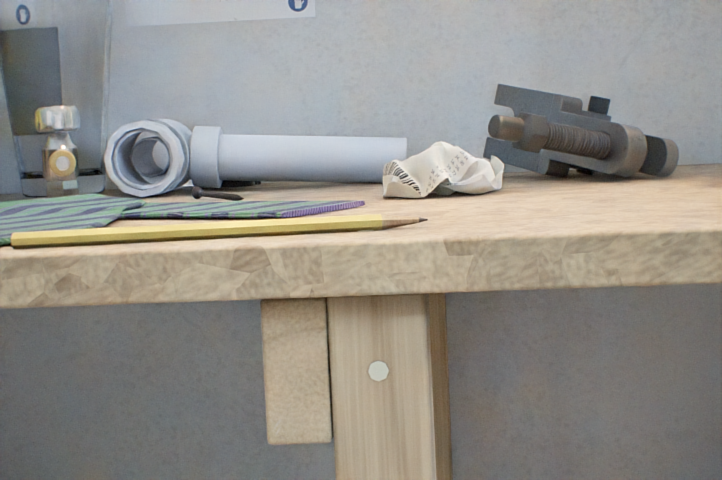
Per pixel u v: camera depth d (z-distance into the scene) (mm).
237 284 533
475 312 1042
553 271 523
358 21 1028
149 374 1067
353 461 552
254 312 1056
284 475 1067
